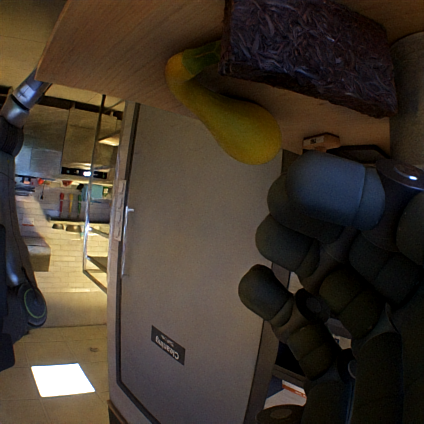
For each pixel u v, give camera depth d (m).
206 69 0.254
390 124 0.171
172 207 1.102
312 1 0.124
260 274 0.107
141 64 0.250
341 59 0.128
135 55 0.231
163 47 0.216
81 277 3.859
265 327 0.730
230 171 0.881
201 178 0.983
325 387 0.080
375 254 0.068
